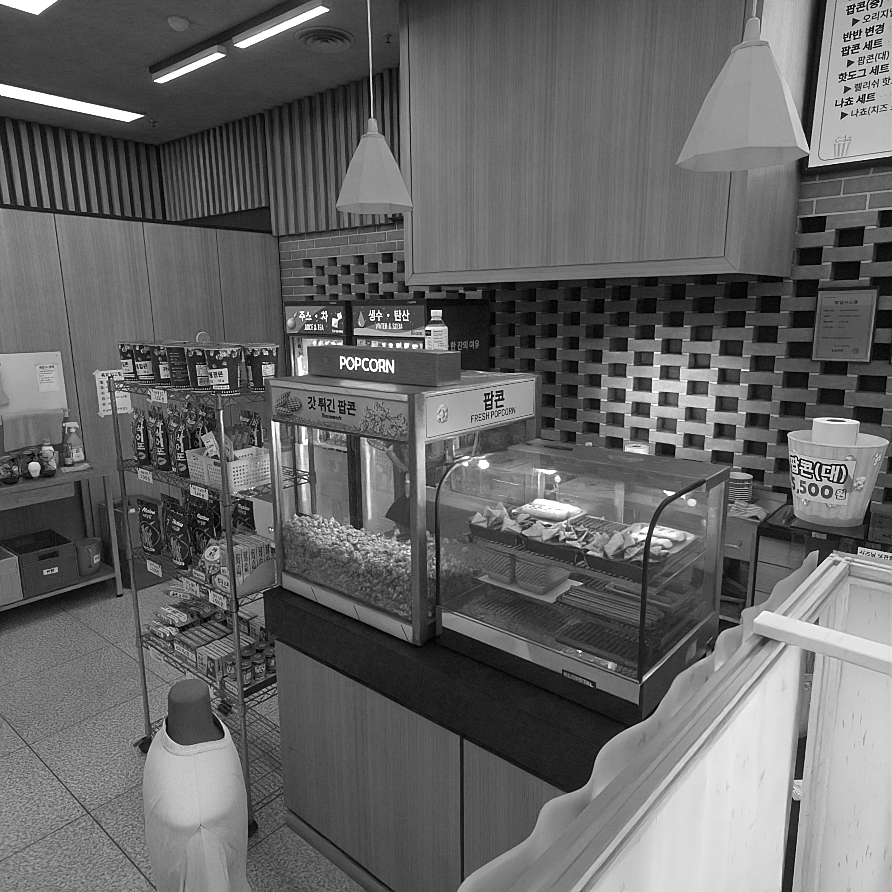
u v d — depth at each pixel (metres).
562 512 1.933
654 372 3.516
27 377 4.151
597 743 1.453
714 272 2.570
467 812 1.780
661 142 2.626
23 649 3.700
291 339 4.547
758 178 2.535
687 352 3.388
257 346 2.159
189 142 5.909
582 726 1.511
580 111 2.822
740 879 0.918
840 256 2.899
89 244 4.334
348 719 2.066
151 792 1.642
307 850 2.316
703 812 0.761
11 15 3.523
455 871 1.850
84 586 4.516
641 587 1.434
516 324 4.033
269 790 2.600
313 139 4.884
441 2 3.187
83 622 4.002
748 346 3.197
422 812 1.903
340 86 4.584
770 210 2.693
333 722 2.122
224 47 3.771
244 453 2.315
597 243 2.864
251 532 2.483
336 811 2.190
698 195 2.567
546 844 0.514
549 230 3.004
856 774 1.052
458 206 3.310
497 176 3.136
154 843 1.608
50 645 3.738
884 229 2.786
